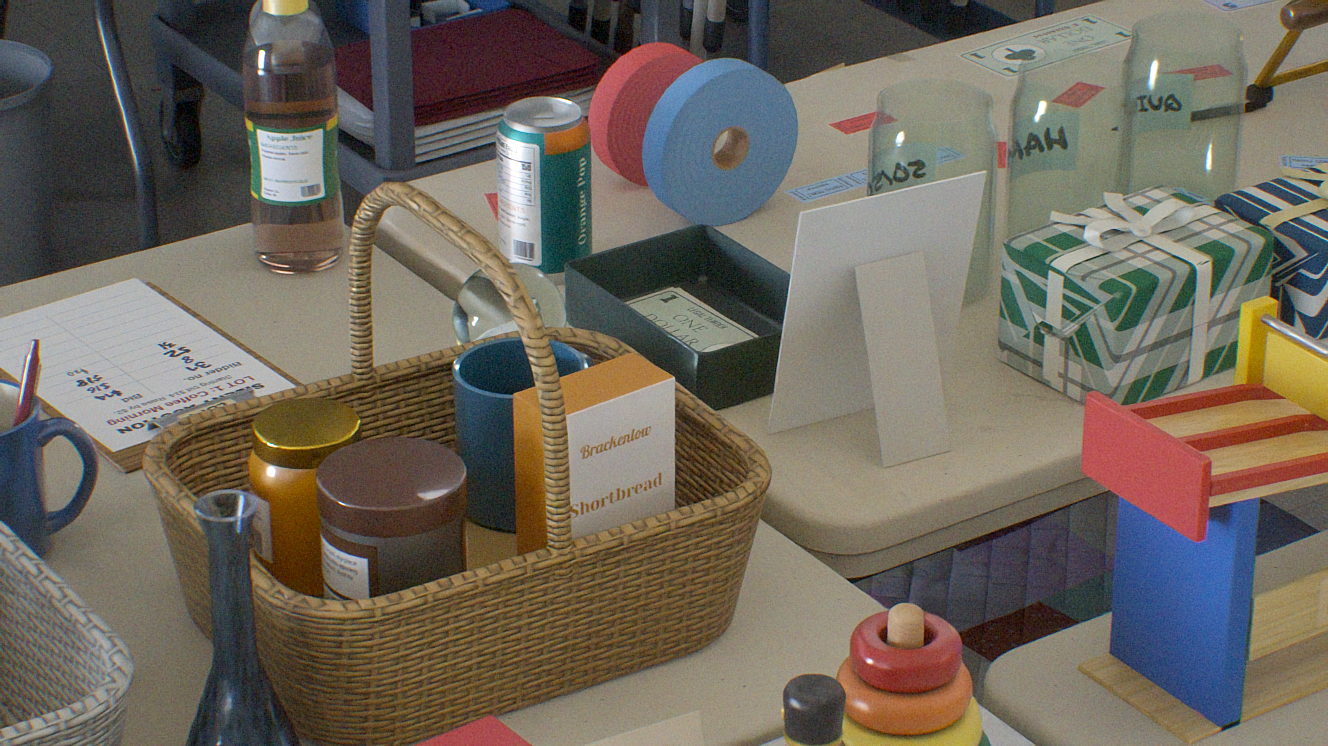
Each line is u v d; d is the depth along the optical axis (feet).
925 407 7.013
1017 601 8.466
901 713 5.589
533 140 7.578
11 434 6.445
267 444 6.197
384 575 5.971
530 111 7.675
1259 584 6.568
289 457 6.185
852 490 6.898
